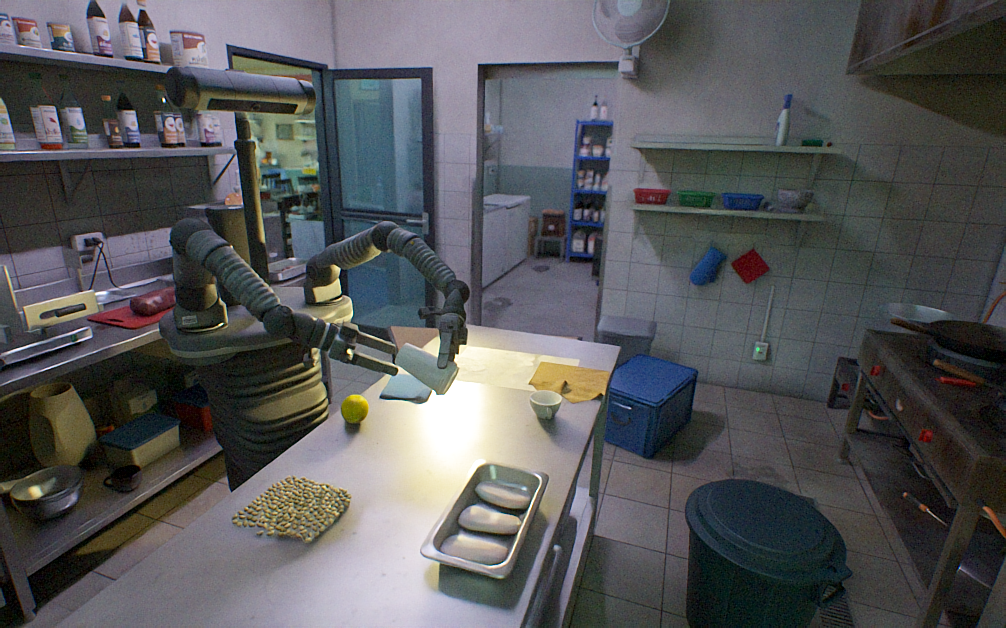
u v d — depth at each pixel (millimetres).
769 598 1582
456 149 3868
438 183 3993
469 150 3838
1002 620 1517
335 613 891
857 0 2876
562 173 7353
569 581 1804
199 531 1064
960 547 1708
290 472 1254
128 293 2497
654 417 2786
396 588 943
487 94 6879
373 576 967
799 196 3027
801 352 3493
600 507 2480
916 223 3080
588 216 6998
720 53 3155
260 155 11176
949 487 1736
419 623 877
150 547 2173
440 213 4059
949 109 2882
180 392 2681
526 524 1049
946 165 2957
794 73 3064
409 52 3773
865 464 2533
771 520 1689
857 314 3319
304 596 922
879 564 2185
